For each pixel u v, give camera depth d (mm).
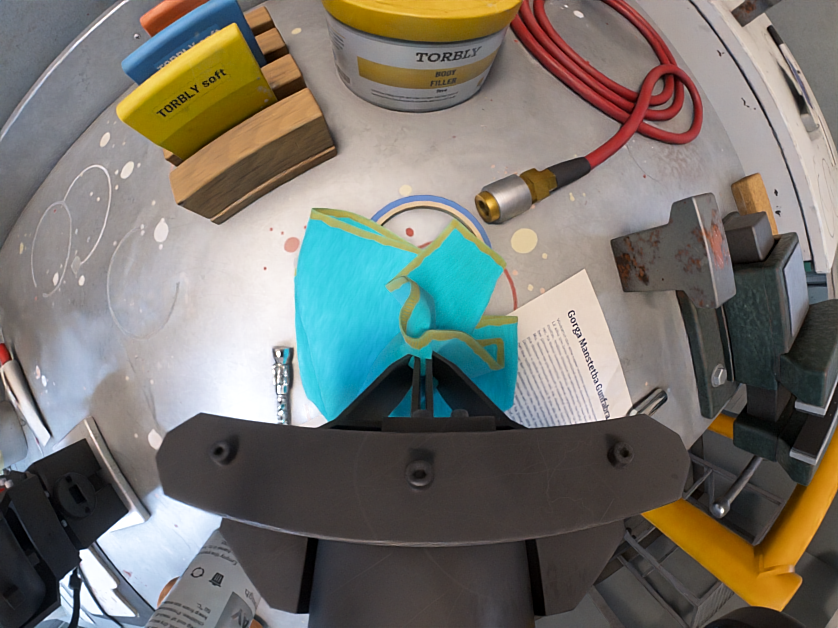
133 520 159
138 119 81
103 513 131
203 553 145
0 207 105
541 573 52
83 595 138
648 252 170
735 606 484
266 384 185
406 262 183
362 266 177
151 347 174
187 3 76
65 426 159
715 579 696
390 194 190
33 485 76
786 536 152
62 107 108
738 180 224
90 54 93
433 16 100
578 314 205
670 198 215
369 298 176
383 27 108
